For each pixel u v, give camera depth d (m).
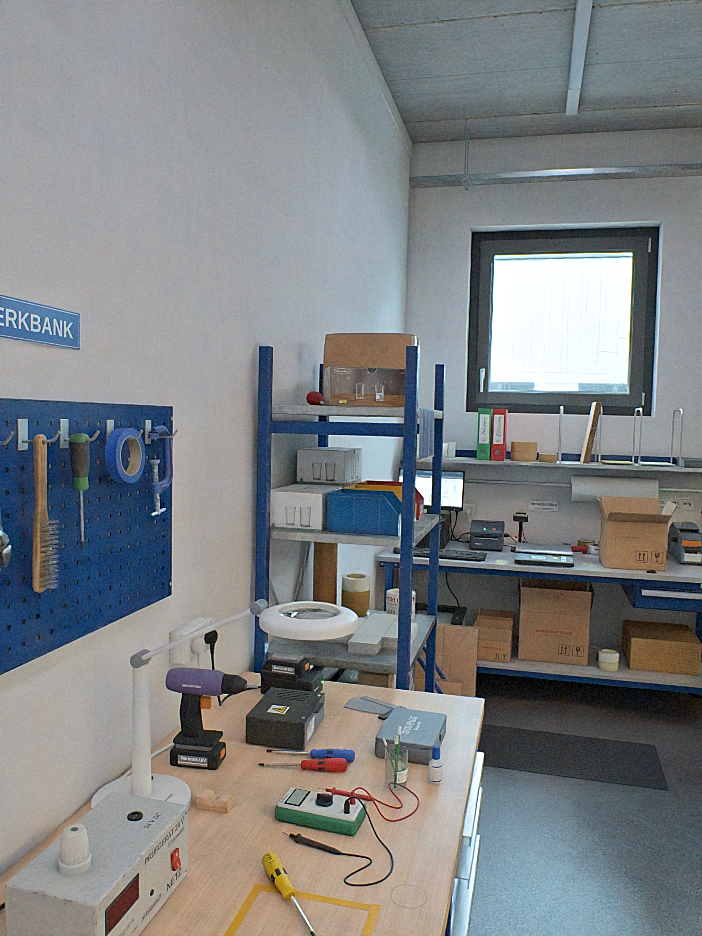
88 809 1.440
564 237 4.733
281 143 2.427
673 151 4.415
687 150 4.395
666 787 3.323
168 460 1.638
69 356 1.366
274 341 2.444
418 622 2.736
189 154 1.795
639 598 3.853
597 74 3.759
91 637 1.472
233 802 1.471
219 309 2.009
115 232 1.496
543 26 3.314
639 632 4.241
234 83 2.036
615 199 4.516
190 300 1.838
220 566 2.086
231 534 2.155
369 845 1.346
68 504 1.349
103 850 1.090
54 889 0.992
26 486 1.233
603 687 4.628
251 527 2.309
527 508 4.763
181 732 1.665
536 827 2.984
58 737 1.374
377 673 2.310
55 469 1.308
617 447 4.602
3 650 1.190
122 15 1.476
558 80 3.844
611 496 4.168
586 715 4.171
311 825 1.394
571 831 2.956
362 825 1.414
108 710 1.541
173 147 1.715
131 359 1.579
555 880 2.627
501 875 2.654
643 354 4.639
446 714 1.972
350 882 1.233
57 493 1.316
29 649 1.254
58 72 1.290
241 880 1.230
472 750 1.755
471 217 4.741
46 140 1.269
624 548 3.930
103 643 1.515
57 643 1.331
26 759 1.284
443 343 4.835
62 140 1.312
